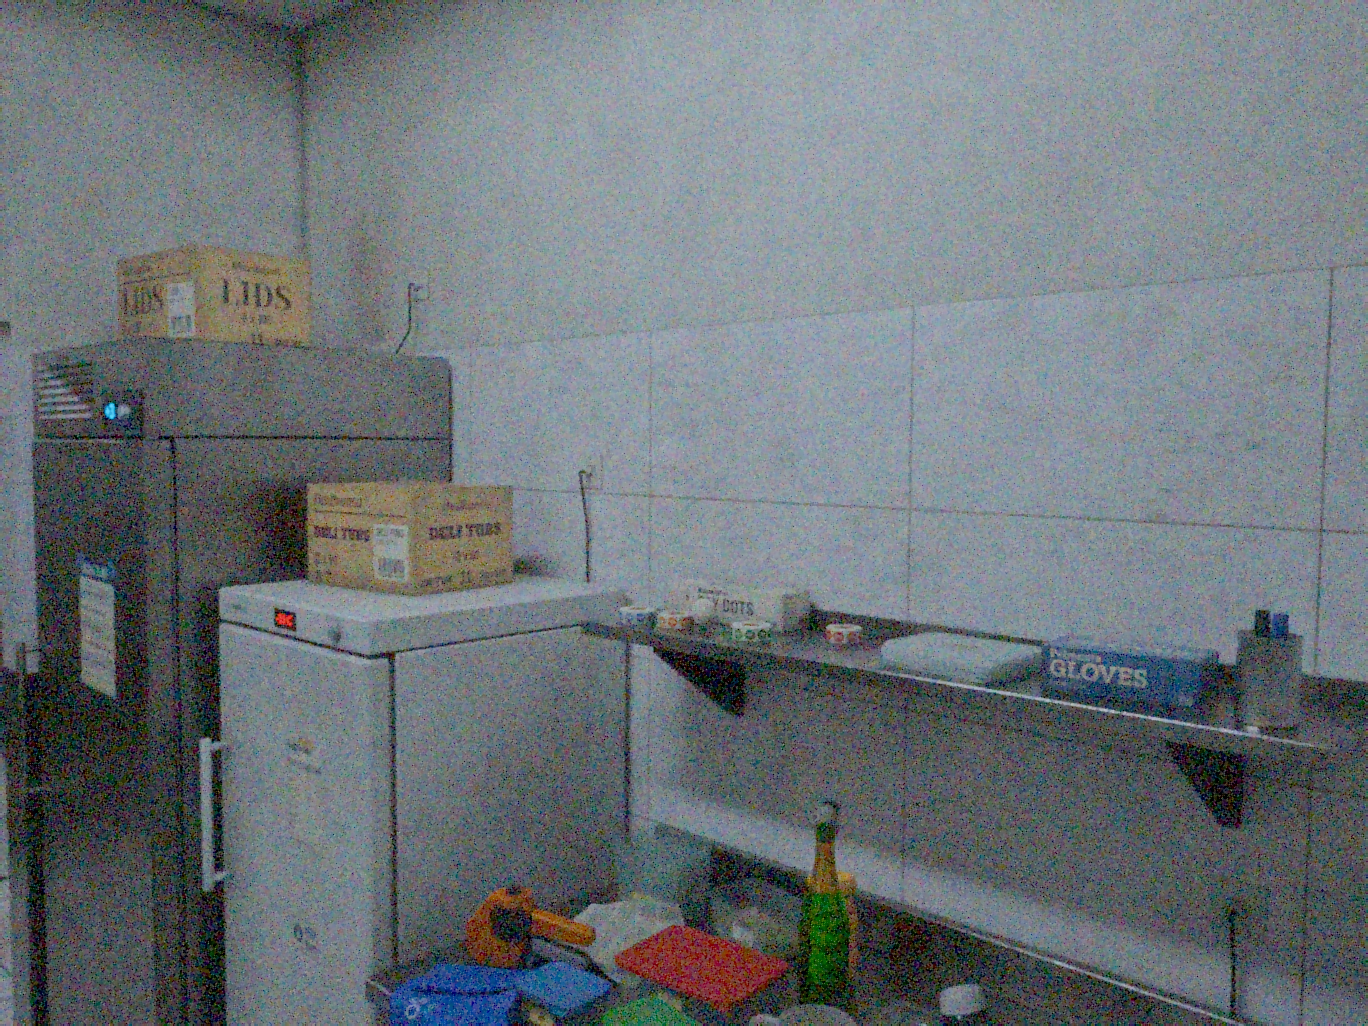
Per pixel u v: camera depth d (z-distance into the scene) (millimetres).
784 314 2141
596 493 2531
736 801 2276
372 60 3093
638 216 2403
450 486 2362
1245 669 1388
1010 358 1826
